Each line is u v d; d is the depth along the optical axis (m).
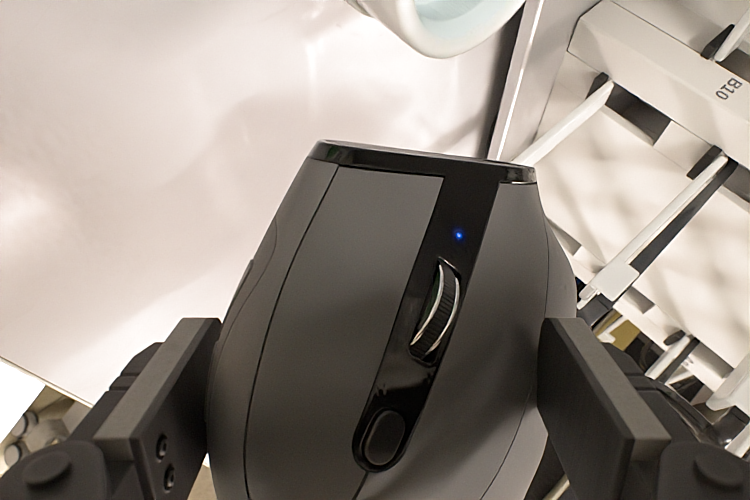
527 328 0.106
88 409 1.513
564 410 0.092
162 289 0.186
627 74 0.223
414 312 0.094
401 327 0.092
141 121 0.130
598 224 0.307
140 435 0.069
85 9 0.103
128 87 0.121
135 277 0.171
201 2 0.119
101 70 0.114
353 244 0.091
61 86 0.110
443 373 0.094
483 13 0.095
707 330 0.293
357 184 0.092
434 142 0.260
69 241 0.141
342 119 0.191
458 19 0.093
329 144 0.093
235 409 0.080
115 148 0.130
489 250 0.105
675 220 0.207
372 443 0.086
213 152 0.156
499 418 0.100
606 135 0.255
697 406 0.621
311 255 0.088
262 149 0.171
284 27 0.141
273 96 0.157
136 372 0.090
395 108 0.211
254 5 0.130
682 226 0.206
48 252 0.138
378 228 0.093
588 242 0.327
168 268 0.180
